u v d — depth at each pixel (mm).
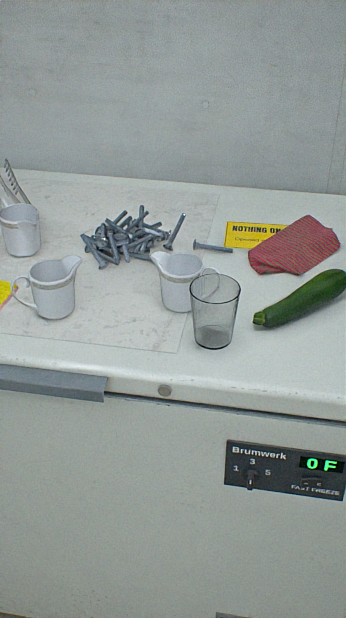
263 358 1109
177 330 1163
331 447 1109
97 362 1103
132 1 1464
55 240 1387
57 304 1156
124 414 1150
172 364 1098
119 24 1498
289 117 1553
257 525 1263
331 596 1355
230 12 1442
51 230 1417
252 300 1230
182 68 1530
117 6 1476
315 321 1182
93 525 1356
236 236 1397
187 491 1241
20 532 1416
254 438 1129
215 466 1187
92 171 1724
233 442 1136
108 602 1519
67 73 1584
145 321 1182
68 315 1196
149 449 1191
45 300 1150
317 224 1419
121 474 1245
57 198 1522
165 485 1242
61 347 1132
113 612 1541
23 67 1594
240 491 1215
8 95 1643
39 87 1617
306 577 1332
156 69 1542
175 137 1631
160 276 1172
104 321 1183
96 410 1156
